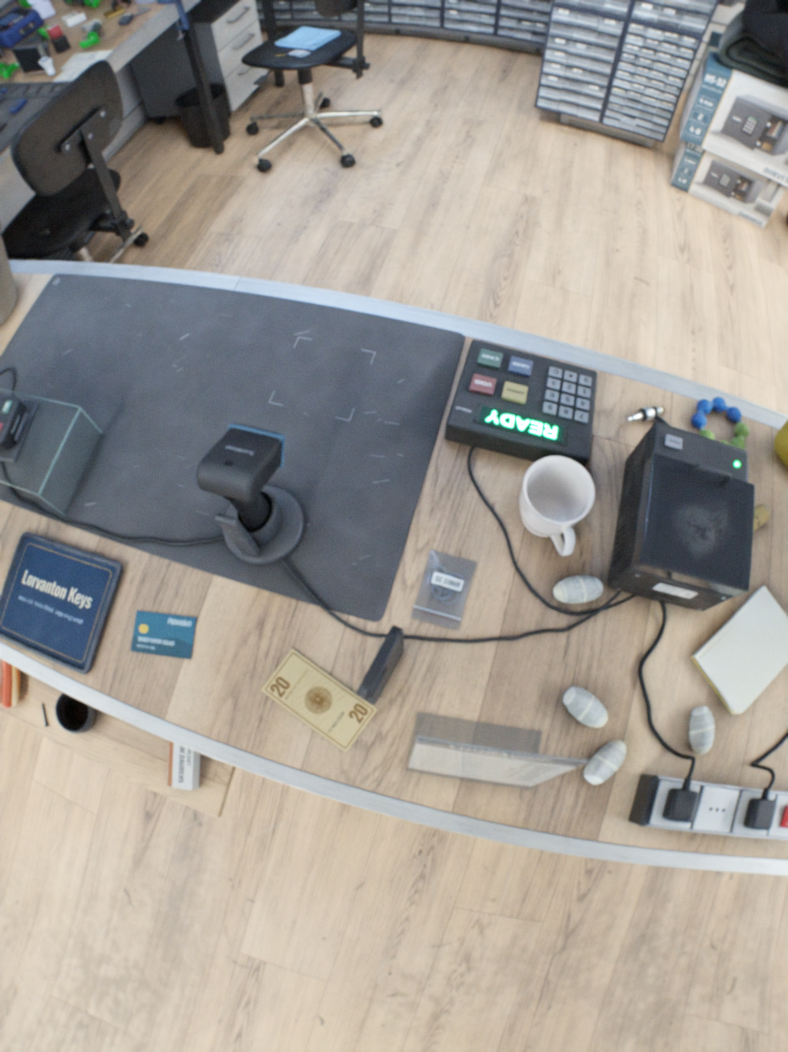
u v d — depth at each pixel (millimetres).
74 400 832
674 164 2169
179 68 2034
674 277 1960
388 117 2330
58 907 1230
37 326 893
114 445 802
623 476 770
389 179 2143
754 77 1544
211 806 879
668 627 705
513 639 701
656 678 683
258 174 2182
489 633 708
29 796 1345
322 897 1281
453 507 765
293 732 668
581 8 1643
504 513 761
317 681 687
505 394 774
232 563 739
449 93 2423
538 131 2295
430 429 802
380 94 2421
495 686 685
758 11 1358
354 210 2073
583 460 737
